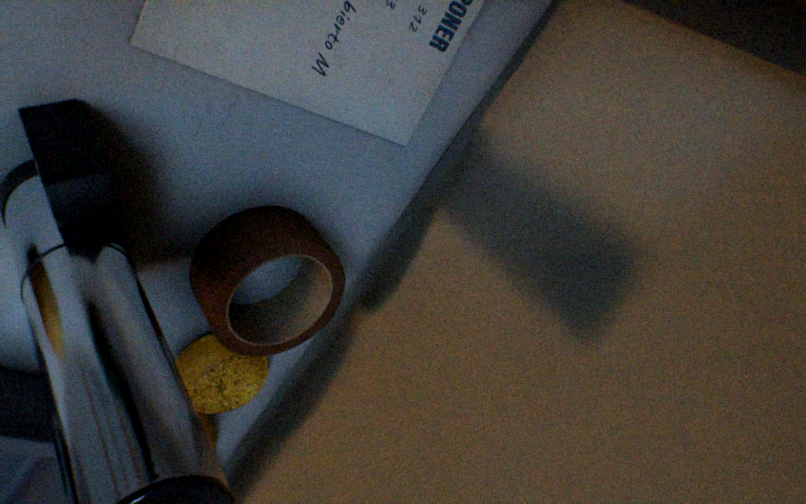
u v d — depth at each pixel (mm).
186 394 275
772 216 387
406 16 454
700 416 383
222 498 243
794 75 401
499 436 463
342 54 445
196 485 232
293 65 431
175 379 276
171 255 466
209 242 465
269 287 527
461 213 540
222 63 407
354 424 552
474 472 468
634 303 426
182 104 411
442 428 495
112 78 381
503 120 538
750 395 369
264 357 537
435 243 549
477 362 491
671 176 433
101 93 383
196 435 254
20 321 435
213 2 384
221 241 459
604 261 448
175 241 461
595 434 420
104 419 246
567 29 521
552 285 468
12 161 378
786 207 384
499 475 455
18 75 356
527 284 481
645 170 446
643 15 480
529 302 476
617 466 406
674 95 447
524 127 522
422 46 474
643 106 460
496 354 482
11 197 366
